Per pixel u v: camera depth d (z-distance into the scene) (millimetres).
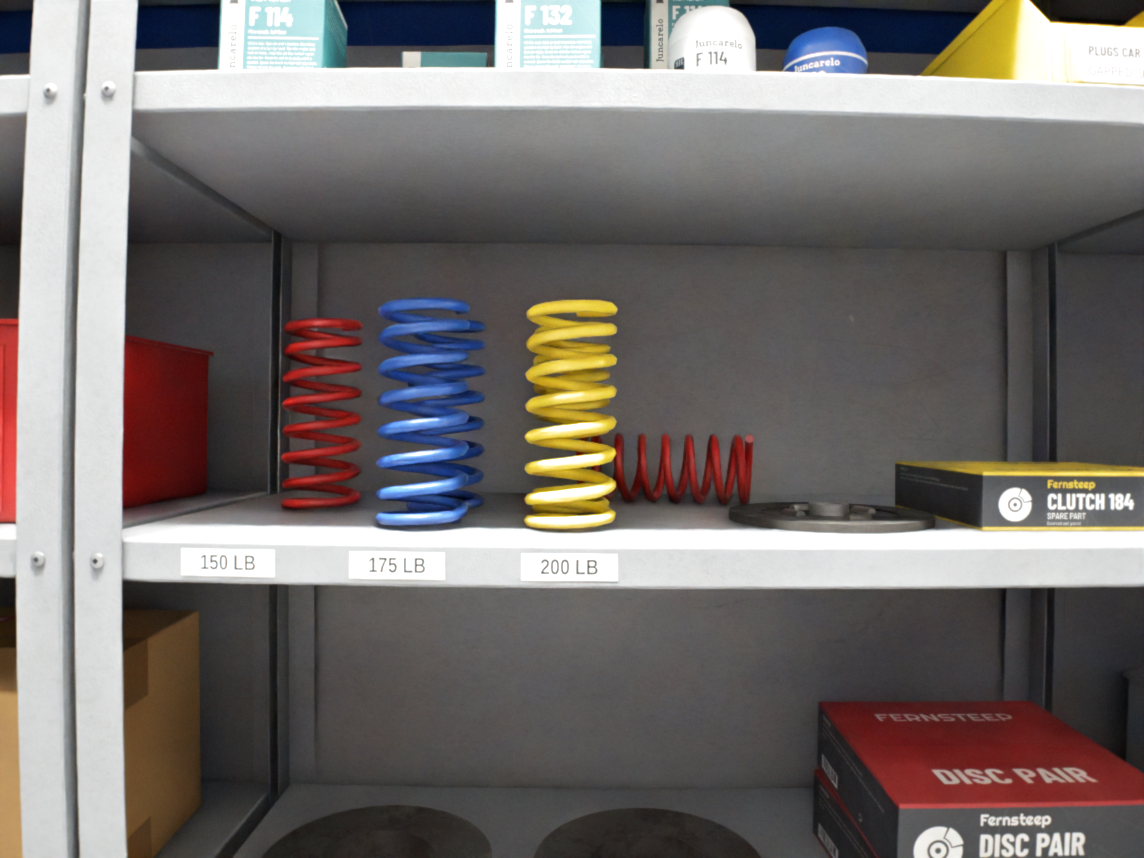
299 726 995
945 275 1018
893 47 1022
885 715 844
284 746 978
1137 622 1014
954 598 1014
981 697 1012
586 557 566
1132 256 1020
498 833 876
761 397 1016
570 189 767
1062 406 1003
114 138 564
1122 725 1012
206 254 1015
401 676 1010
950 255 1019
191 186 763
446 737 1009
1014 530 646
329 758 1009
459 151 660
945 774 695
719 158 671
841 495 984
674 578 566
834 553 567
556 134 619
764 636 1012
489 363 1015
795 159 670
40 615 560
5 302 1014
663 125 598
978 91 571
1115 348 1018
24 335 562
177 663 865
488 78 570
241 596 1011
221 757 1008
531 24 624
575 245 1017
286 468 989
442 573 565
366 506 811
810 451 1015
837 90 571
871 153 651
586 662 1011
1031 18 618
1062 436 1002
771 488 1014
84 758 559
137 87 569
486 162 688
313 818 901
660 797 967
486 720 1010
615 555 566
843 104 570
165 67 1018
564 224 902
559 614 1012
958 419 1016
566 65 623
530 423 1014
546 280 1017
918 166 681
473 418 799
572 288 1017
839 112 571
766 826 894
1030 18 620
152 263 1015
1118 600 1014
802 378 1016
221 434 1013
